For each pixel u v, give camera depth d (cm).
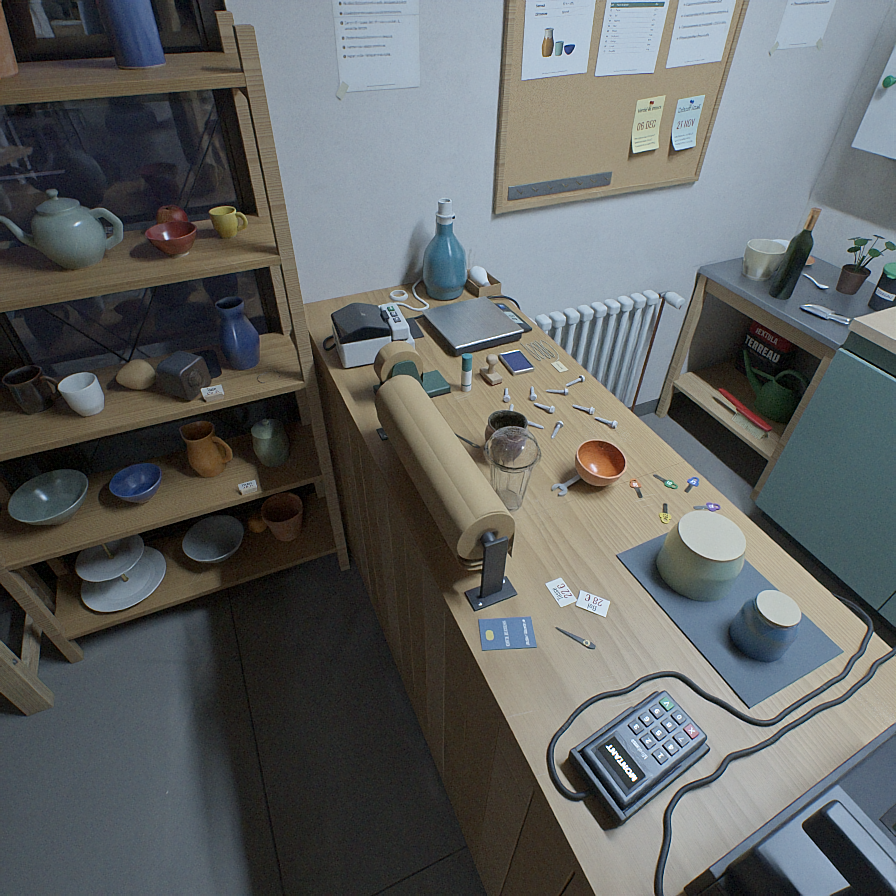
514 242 187.3
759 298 207.2
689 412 279.6
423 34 139.8
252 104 109.2
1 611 195.6
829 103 204.6
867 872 45.4
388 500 117.9
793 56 186.4
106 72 106.1
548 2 145.3
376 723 169.2
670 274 225.6
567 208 187.4
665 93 174.5
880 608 187.1
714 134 192.8
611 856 68.4
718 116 189.0
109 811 152.1
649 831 70.3
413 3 135.0
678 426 271.6
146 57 107.3
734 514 108.8
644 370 245.9
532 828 83.3
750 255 213.5
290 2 125.7
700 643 88.6
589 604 93.8
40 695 167.0
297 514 194.8
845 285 208.1
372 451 121.8
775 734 78.2
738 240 229.3
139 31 104.7
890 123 185.0
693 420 275.0
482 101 155.4
